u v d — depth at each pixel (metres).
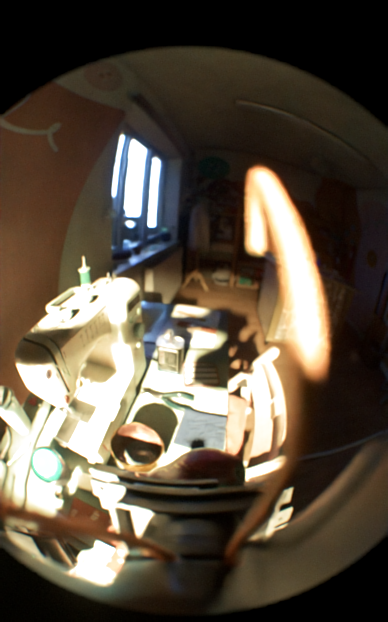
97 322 0.336
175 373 0.572
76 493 0.222
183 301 2.833
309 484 0.683
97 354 0.446
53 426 0.285
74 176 0.464
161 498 0.071
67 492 0.214
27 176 0.227
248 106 0.574
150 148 1.371
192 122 1.152
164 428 0.423
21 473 0.188
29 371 0.198
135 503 0.061
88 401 0.365
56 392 0.225
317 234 2.778
